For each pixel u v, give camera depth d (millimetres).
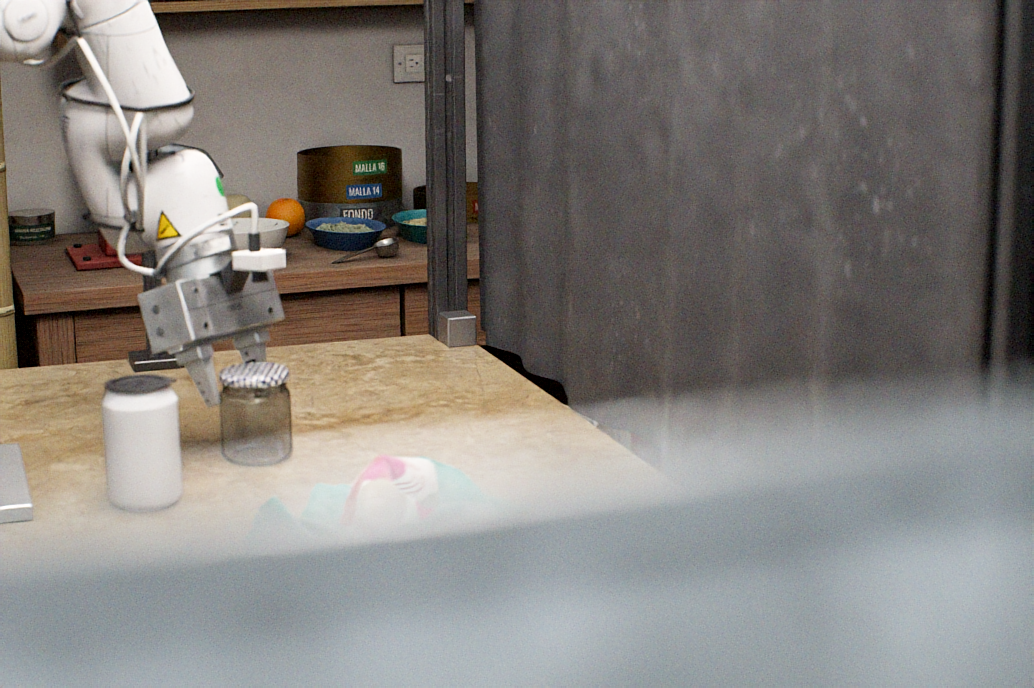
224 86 3265
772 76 1324
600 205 1688
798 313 1335
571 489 131
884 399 1223
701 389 1504
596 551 131
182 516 122
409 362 1996
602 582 132
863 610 139
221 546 121
